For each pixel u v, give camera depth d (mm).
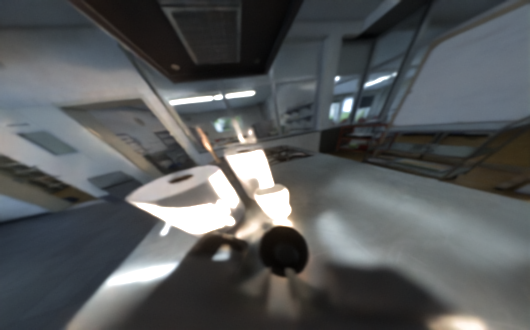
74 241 1293
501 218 199
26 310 739
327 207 288
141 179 2069
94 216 1764
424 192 284
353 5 1324
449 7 1590
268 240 191
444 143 2323
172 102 3304
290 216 279
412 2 1275
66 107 1390
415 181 330
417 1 1273
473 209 222
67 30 1069
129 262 232
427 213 230
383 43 2199
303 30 1465
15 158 1380
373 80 4813
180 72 1000
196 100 3455
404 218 227
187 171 272
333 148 2941
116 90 1380
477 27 917
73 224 1640
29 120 1279
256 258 201
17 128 1275
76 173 1673
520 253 154
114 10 490
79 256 1082
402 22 1518
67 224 1667
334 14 1399
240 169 279
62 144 1561
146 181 2121
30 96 1248
